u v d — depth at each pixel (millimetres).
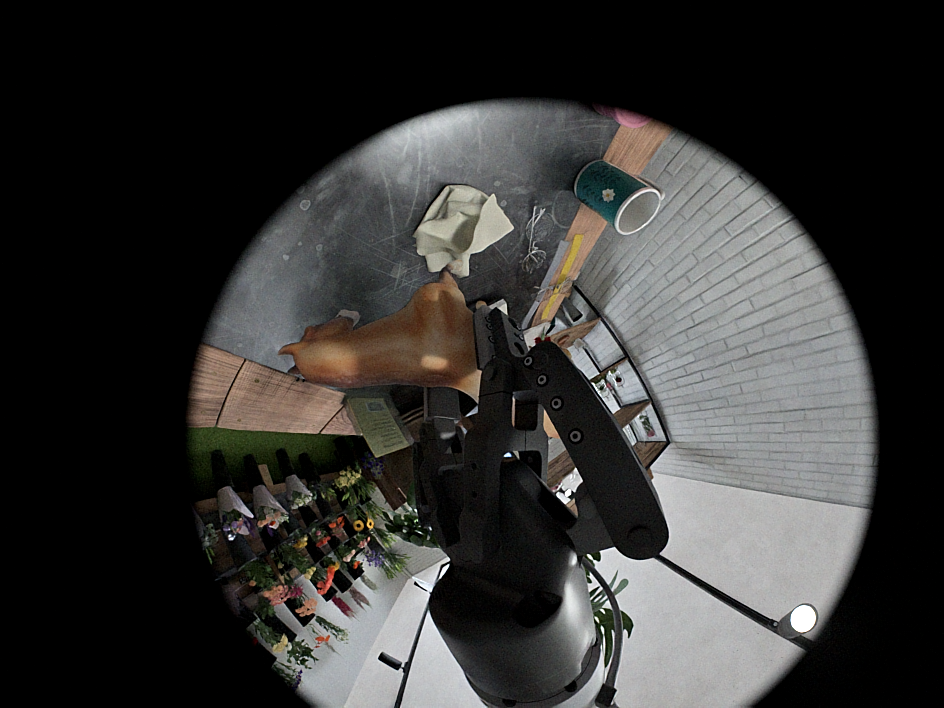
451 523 65
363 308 129
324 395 181
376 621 1085
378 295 130
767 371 338
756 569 298
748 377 443
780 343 226
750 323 310
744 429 569
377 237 65
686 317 575
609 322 1035
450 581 60
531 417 68
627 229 121
